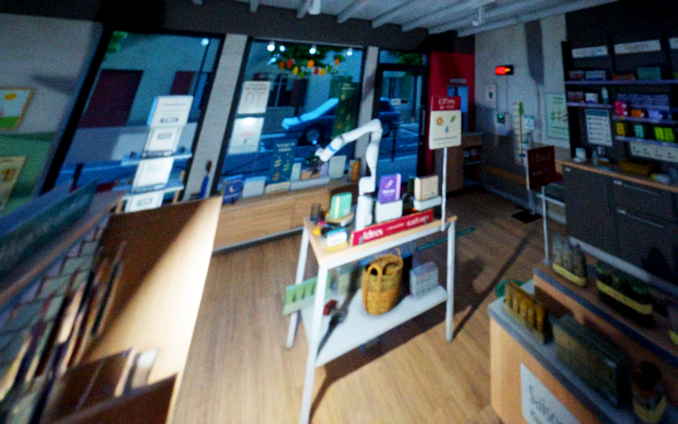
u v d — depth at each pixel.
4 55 2.727
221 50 3.794
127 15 3.267
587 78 3.698
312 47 4.364
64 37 2.964
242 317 2.226
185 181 3.334
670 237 2.527
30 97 2.751
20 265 0.627
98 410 0.425
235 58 3.765
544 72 4.491
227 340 2.025
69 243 0.744
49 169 2.804
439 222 2.158
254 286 2.571
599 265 1.526
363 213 1.983
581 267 1.590
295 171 3.803
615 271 1.477
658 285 2.582
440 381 1.753
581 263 1.595
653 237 2.625
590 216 3.104
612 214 2.934
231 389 1.698
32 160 2.690
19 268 0.616
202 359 1.883
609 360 1.206
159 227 1.123
